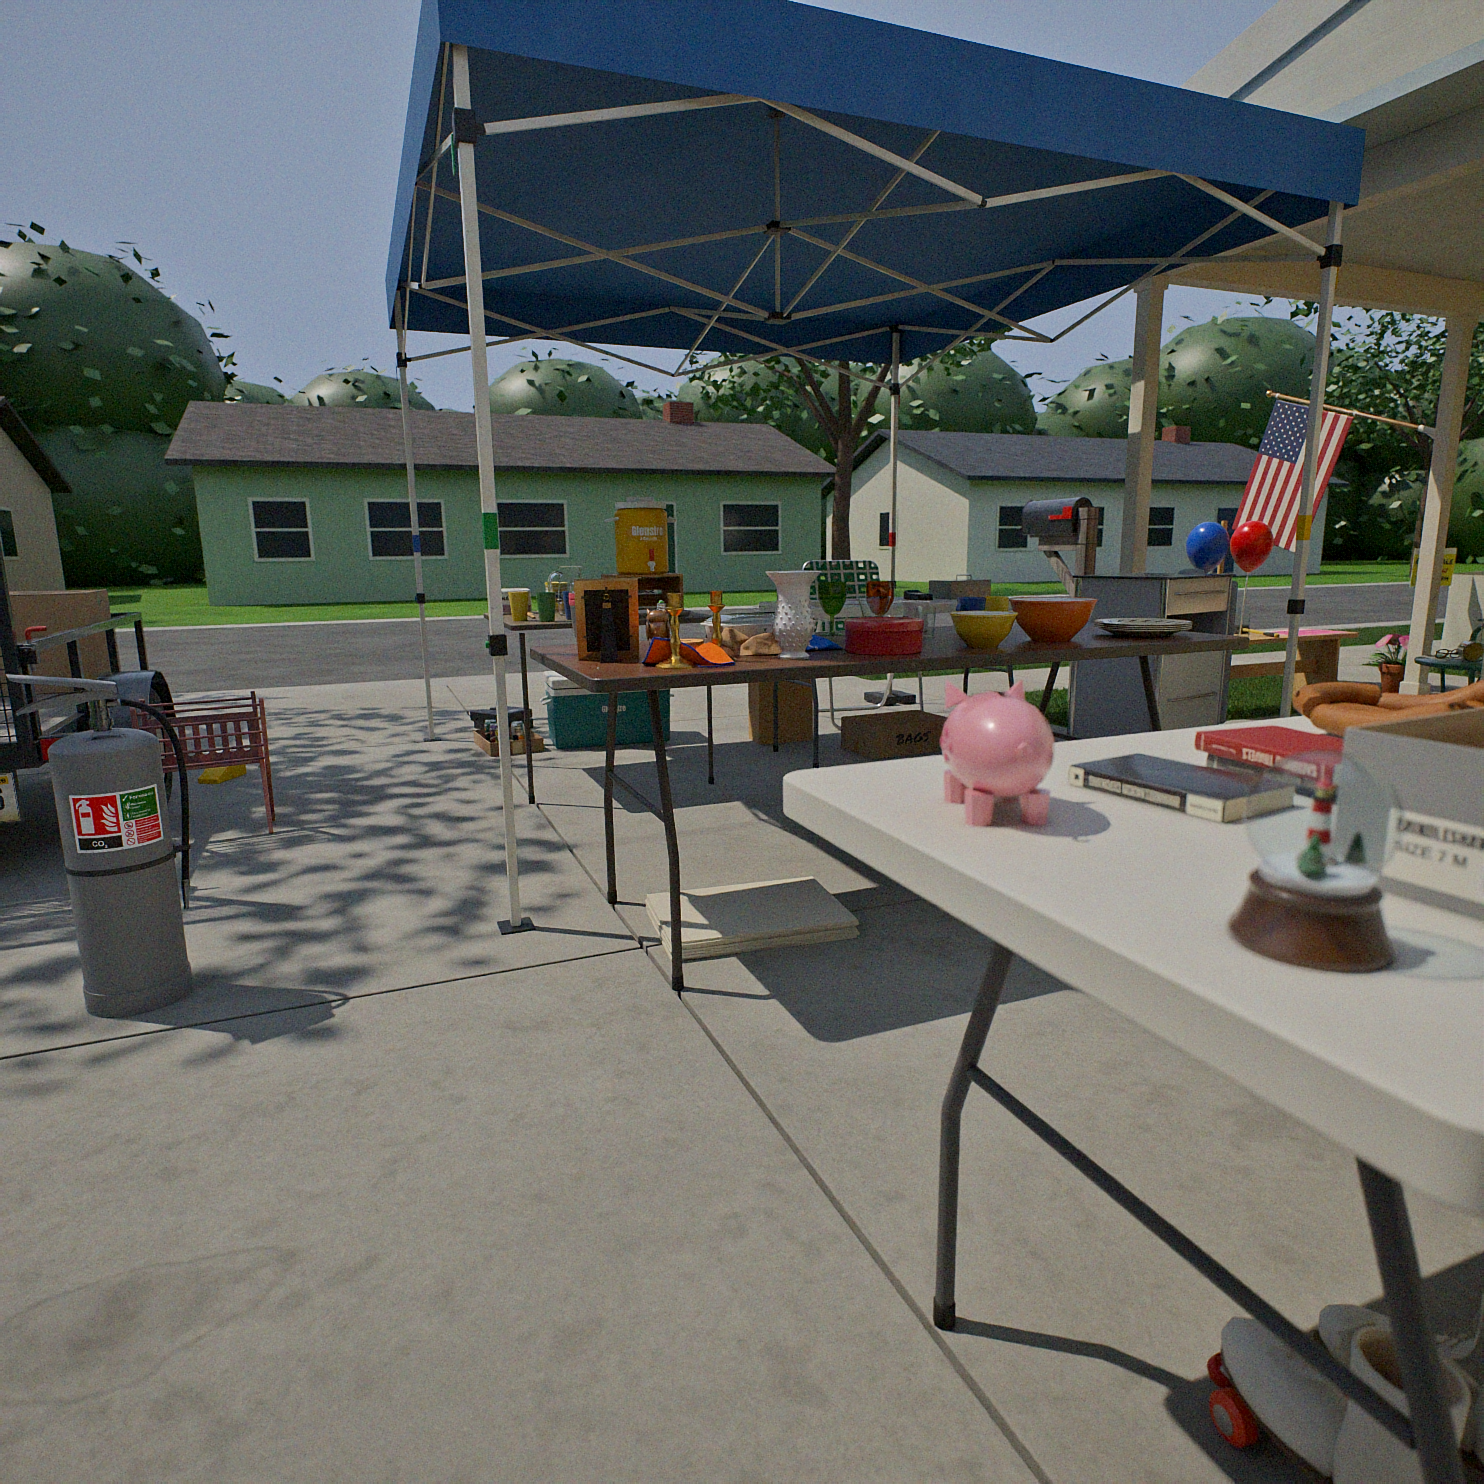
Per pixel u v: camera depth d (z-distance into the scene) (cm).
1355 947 56.4
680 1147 161.0
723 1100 174.6
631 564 411.1
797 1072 183.6
